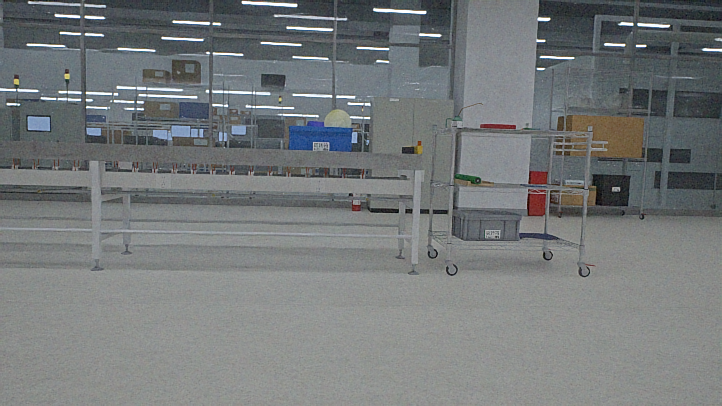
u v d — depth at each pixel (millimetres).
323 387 1782
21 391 1683
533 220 6818
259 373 1877
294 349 2115
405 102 6988
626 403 1736
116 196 3609
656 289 3314
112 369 1871
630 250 4745
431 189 4014
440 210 7198
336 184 3454
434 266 3787
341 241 4726
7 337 2144
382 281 3291
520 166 7190
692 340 2378
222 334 2259
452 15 7726
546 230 4117
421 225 5979
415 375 1903
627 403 1737
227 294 2884
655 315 2749
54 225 5113
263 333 2288
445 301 2885
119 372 1848
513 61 7055
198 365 1929
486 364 2025
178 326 2342
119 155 3281
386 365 1985
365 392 1755
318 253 4133
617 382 1899
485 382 1863
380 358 2051
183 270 3413
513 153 7166
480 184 3571
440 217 6817
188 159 3324
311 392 1742
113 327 2303
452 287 3198
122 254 3853
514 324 2524
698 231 6244
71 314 2460
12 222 5217
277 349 2109
